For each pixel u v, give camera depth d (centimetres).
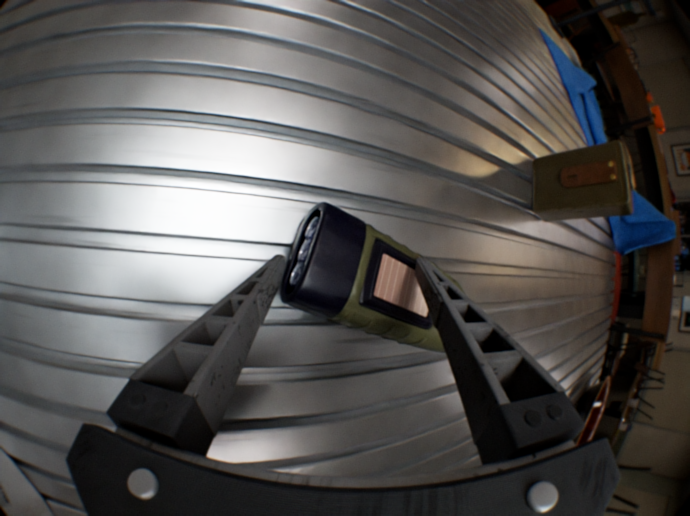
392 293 13.3
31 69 6.7
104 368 11.1
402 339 14.4
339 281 11.9
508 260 23.6
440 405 20.2
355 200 18.0
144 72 11.9
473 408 6.2
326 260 11.8
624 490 135.2
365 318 12.7
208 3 12.0
